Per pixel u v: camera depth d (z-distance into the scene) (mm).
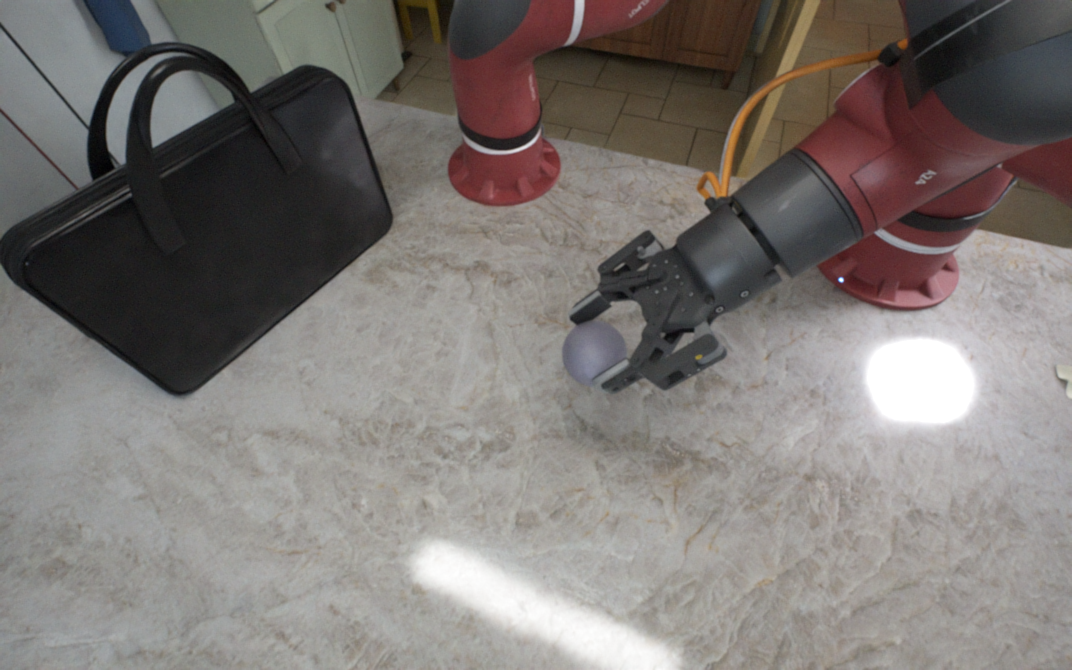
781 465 596
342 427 640
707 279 366
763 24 2407
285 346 713
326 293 766
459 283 770
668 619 510
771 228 343
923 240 656
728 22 2068
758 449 608
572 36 632
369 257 806
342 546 558
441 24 2765
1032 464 588
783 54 1575
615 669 487
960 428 616
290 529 570
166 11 1650
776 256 365
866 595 517
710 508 570
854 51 2482
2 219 1431
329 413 651
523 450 616
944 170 294
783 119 2181
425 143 973
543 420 637
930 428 617
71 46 1470
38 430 649
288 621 518
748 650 493
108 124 1619
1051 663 480
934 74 220
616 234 819
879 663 484
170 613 526
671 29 2159
